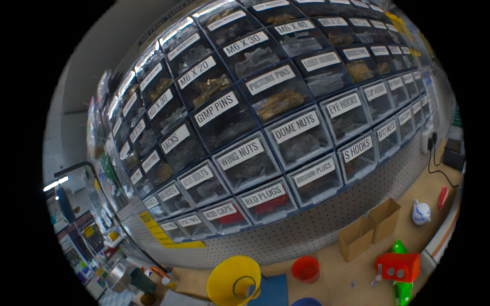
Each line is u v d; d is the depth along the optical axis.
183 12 0.165
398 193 0.270
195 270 0.474
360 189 0.282
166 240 0.431
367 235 0.209
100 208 0.436
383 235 0.208
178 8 0.154
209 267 0.462
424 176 0.199
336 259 0.276
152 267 0.343
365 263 0.192
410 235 0.129
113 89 0.201
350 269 0.210
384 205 0.240
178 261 0.499
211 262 0.440
